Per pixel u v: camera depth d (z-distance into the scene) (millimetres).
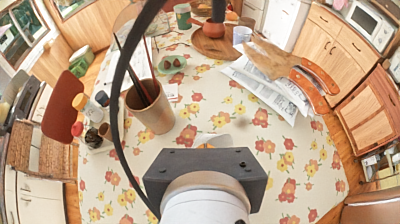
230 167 113
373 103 521
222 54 446
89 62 1703
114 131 56
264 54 278
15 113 350
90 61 1711
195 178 84
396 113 277
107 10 1340
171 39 535
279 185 245
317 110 192
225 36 511
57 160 671
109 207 229
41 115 659
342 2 503
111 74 433
